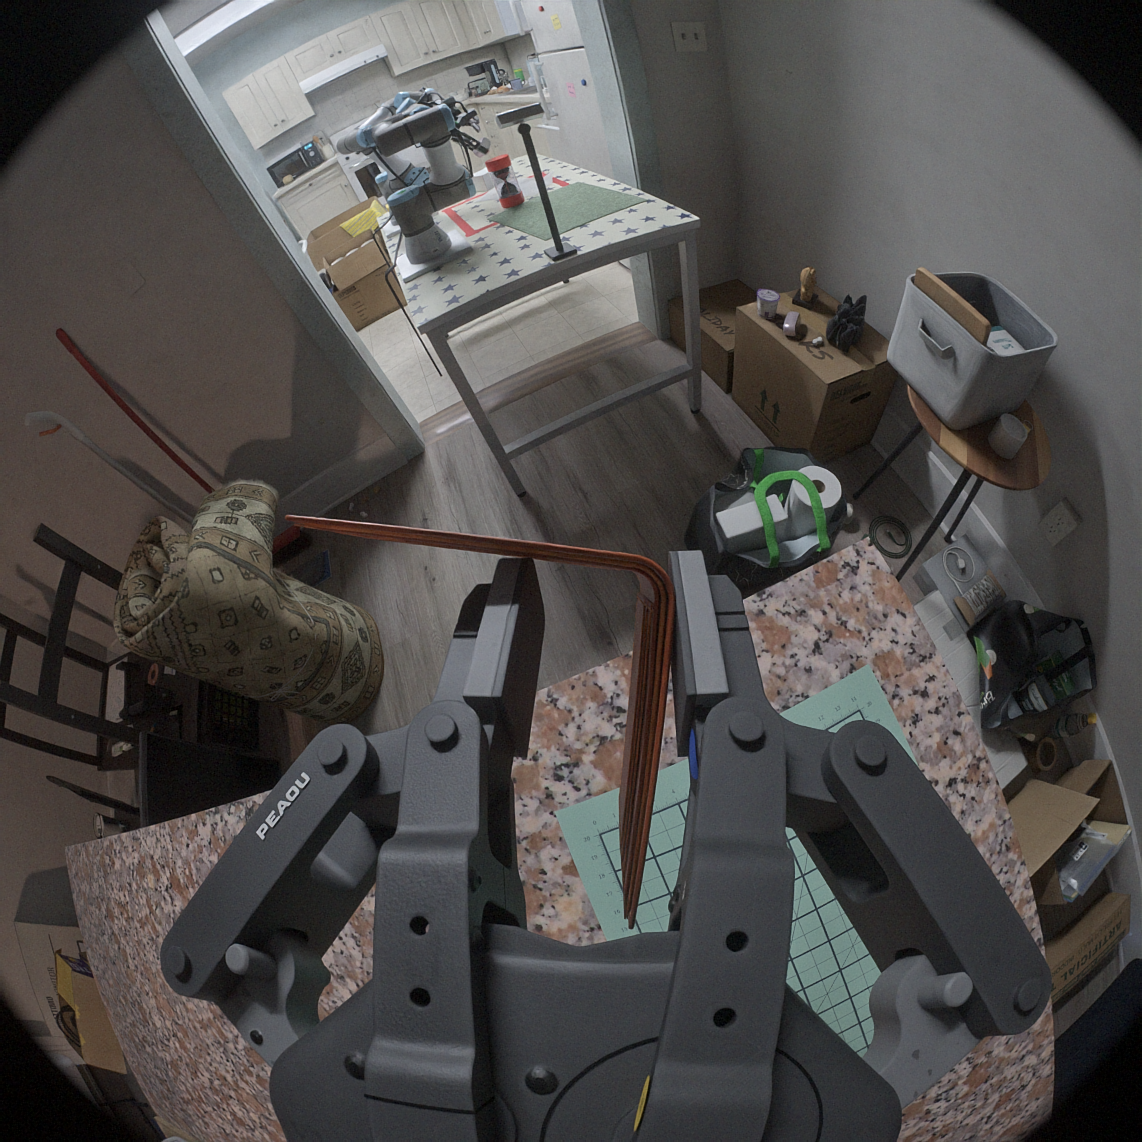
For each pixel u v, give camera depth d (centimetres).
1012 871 17.5
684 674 7.2
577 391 167.5
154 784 73.1
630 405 159.3
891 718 24.3
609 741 28.0
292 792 5.9
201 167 53.0
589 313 188.2
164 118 34.3
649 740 9.1
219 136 50.7
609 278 198.8
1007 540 92.9
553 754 28.3
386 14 142.7
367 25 146.2
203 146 48.4
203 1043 19.7
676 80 79.2
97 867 30.3
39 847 69.3
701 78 79.1
